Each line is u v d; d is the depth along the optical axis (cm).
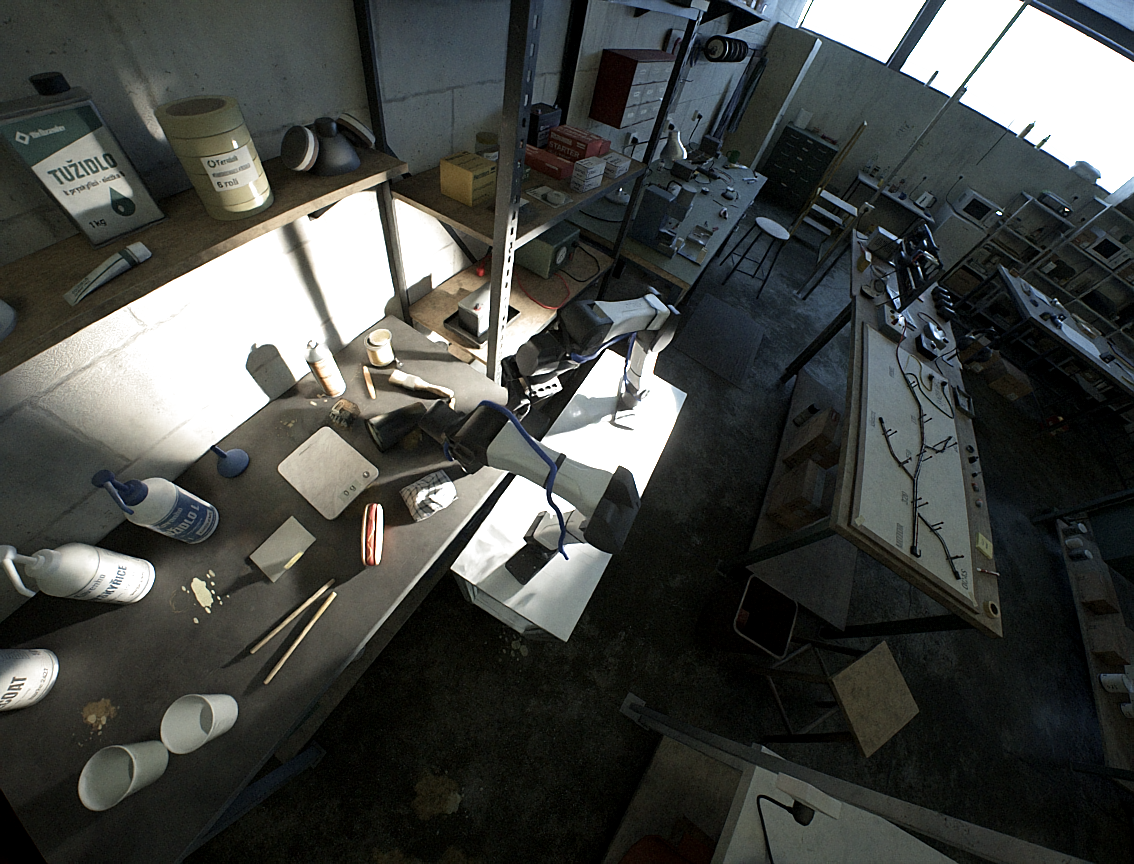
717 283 323.4
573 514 66.0
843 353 308.1
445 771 119.4
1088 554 197.7
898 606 184.8
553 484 54.0
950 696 159.6
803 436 198.6
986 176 370.5
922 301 231.4
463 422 59.9
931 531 112.8
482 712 132.8
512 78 52.5
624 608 164.7
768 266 365.0
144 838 45.2
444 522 87.3
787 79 328.9
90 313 37.0
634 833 105.5
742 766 78.7
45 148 32.4
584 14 99.7
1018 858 27.1
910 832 123.5
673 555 182.3
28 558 45.4
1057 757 146.2
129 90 39.6
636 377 99.8
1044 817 129.3
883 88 378.1
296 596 72.0
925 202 404.7
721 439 227.3
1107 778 131.3
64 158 34.3
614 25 119.4
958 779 137.1
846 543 183.0
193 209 49.9
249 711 59.1
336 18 55.1
